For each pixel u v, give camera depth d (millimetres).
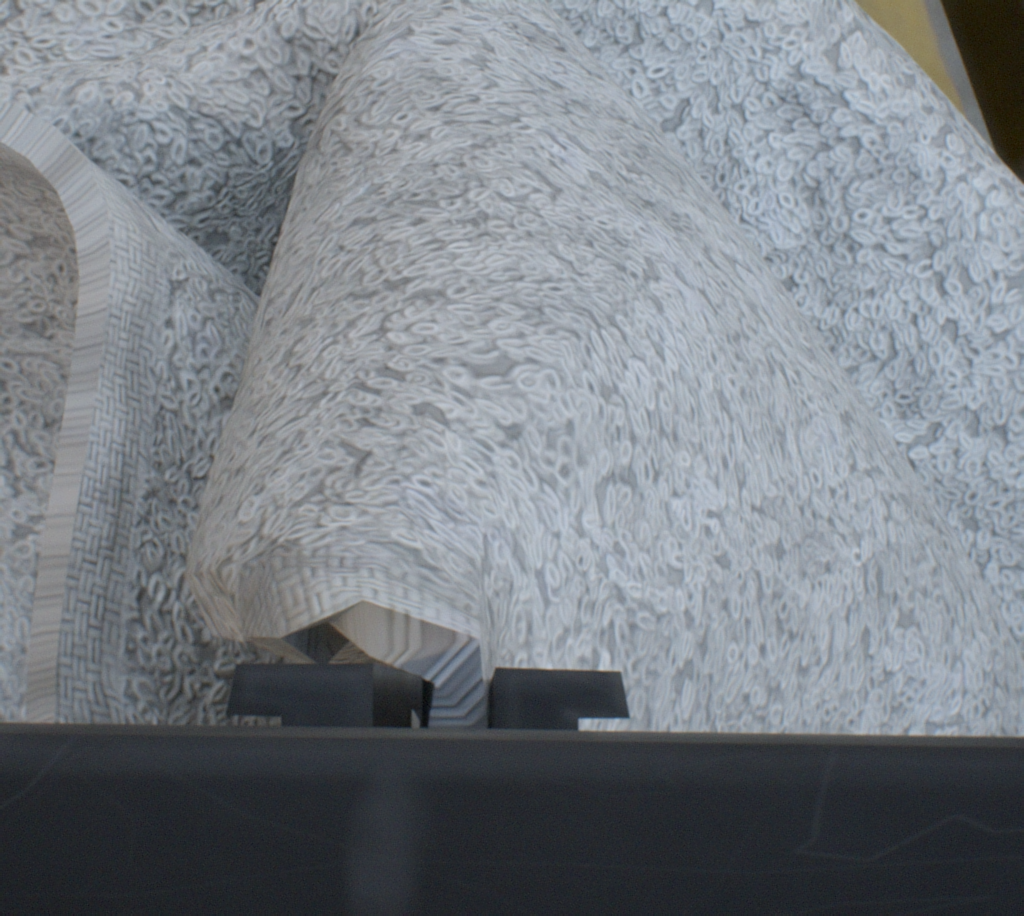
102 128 245
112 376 212
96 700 205
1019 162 456
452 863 57
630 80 280
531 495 172
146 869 57
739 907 57
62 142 224
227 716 214
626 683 180
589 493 179
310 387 179
